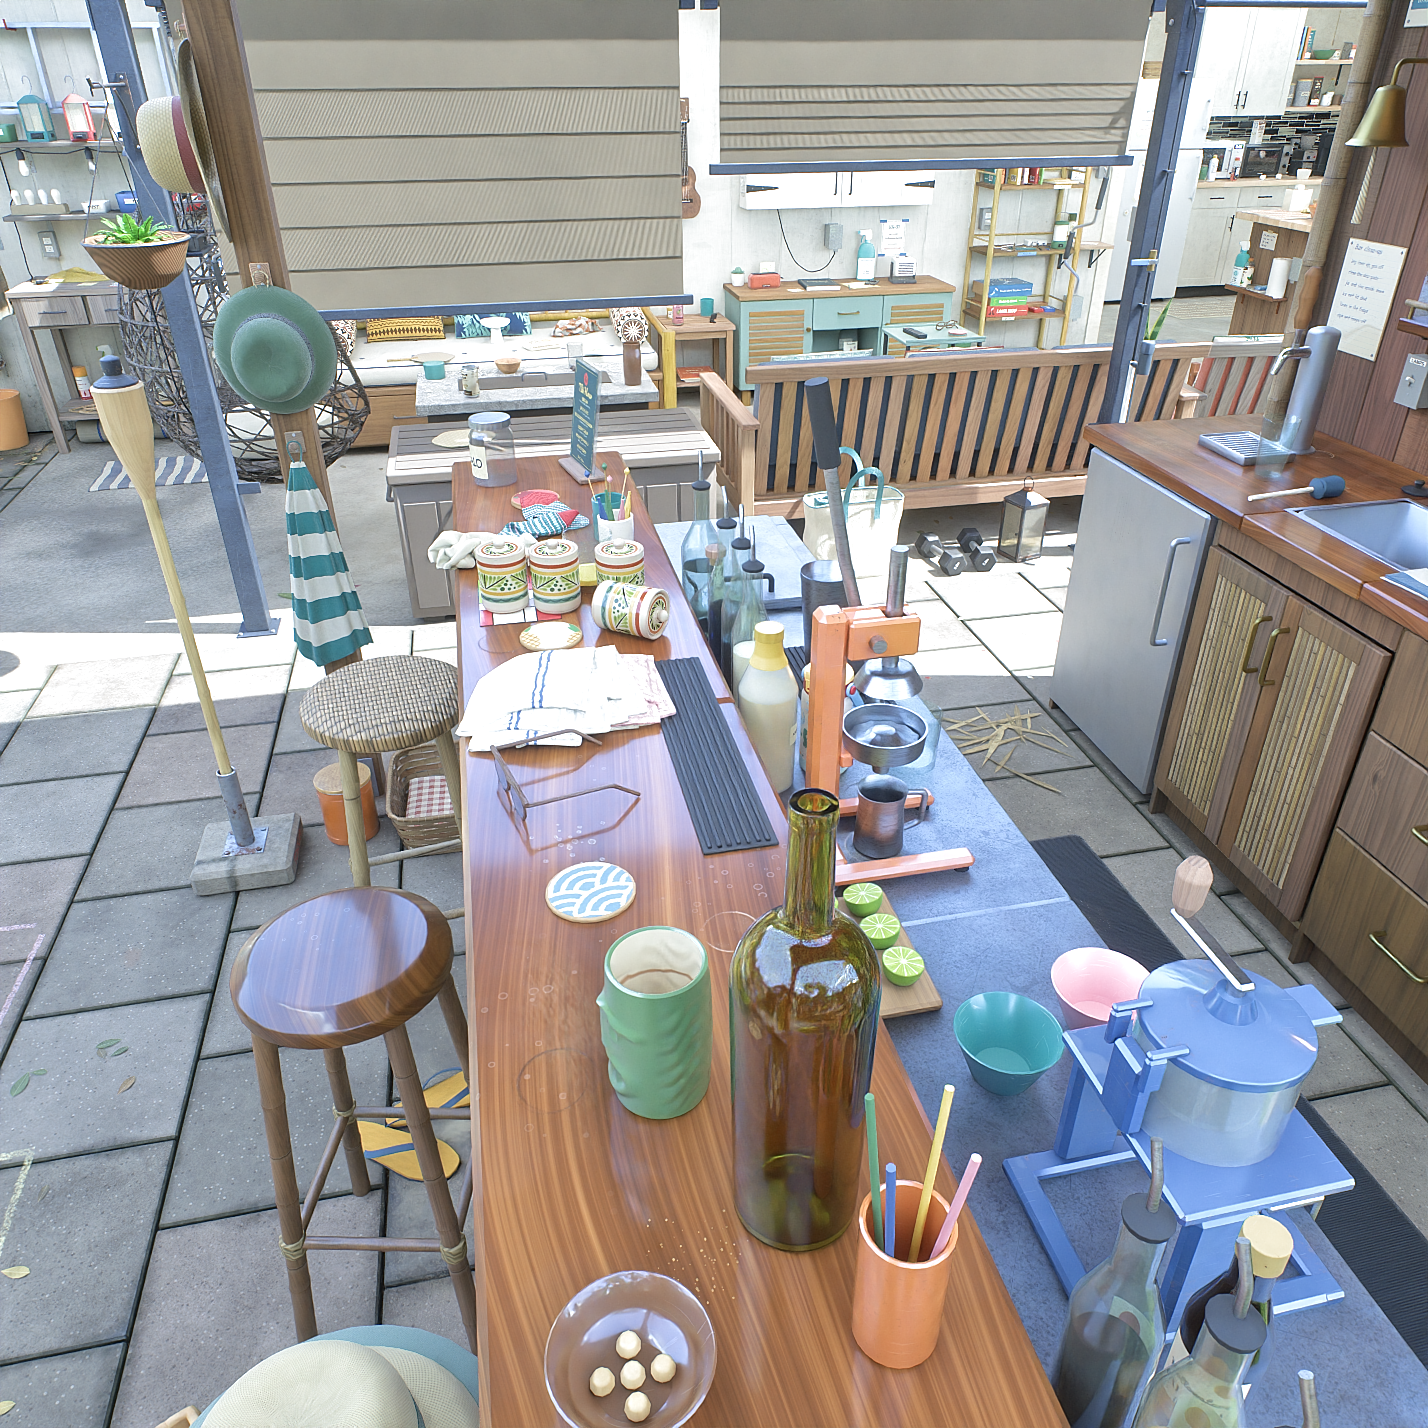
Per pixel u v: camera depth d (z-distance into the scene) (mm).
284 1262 1907
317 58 3193
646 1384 712
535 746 1386
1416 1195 2014
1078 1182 1039
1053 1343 909
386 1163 2063
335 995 1441
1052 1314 930
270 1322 1816
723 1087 926
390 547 4707
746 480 4310
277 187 3337
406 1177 2045
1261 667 2424
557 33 3290
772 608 2112
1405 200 2676
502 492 2202
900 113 3612
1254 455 2780
